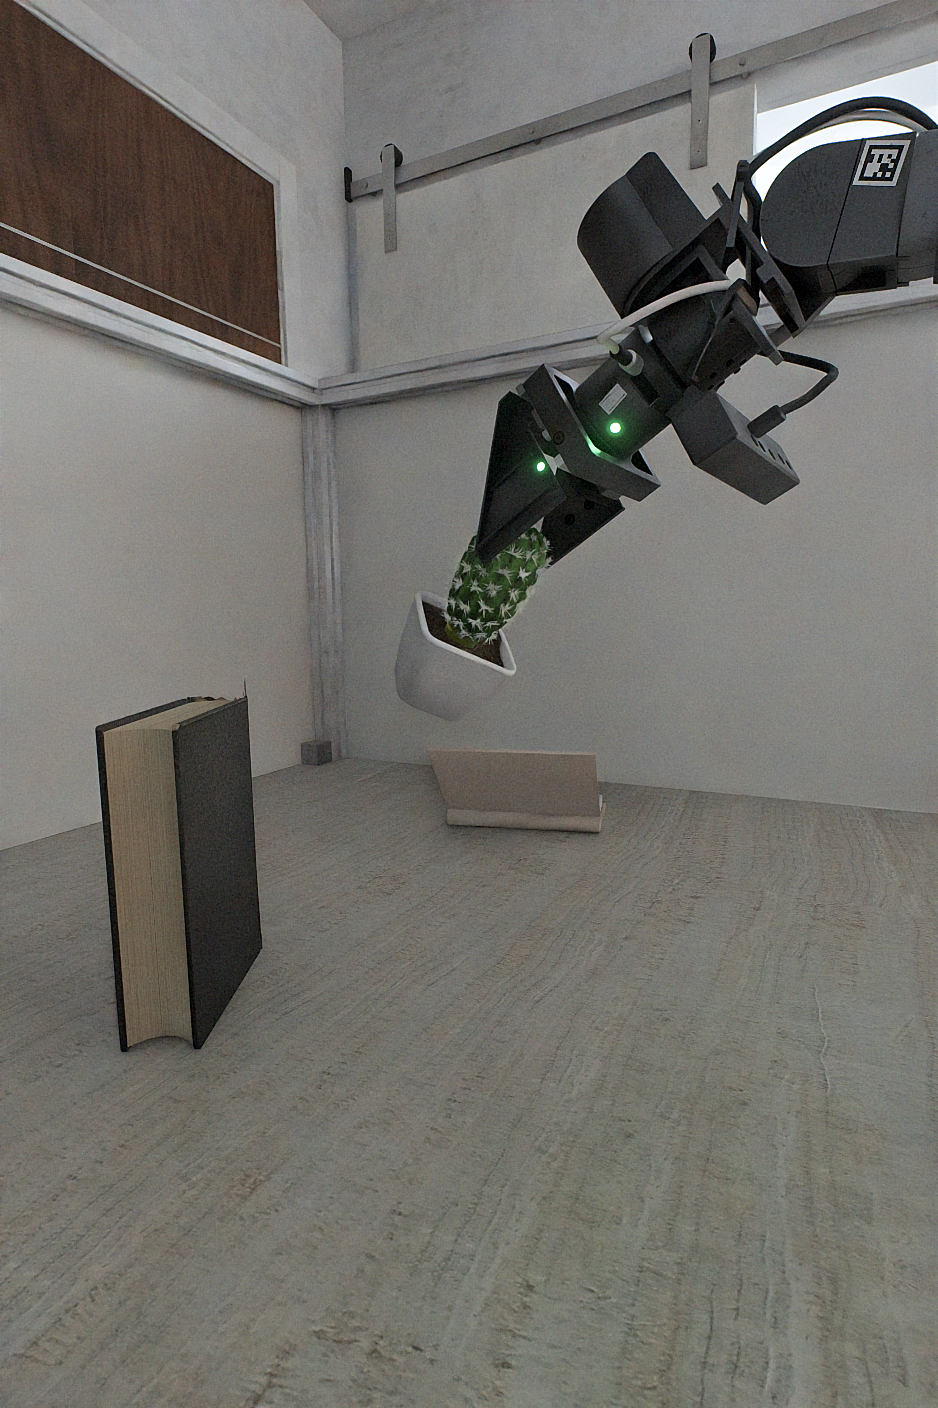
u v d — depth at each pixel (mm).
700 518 1012
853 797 964
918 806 931
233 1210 331
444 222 1901
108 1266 304
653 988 516
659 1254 305
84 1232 321
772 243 408
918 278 408
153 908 453
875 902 656
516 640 1158
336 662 1305
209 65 1639
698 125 1606
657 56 1681
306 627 1285
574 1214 326
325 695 1293
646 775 1087
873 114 388
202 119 1611
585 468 453
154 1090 416
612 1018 480
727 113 1583
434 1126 383
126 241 1475
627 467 480
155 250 1535
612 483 486
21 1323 280
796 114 1606
